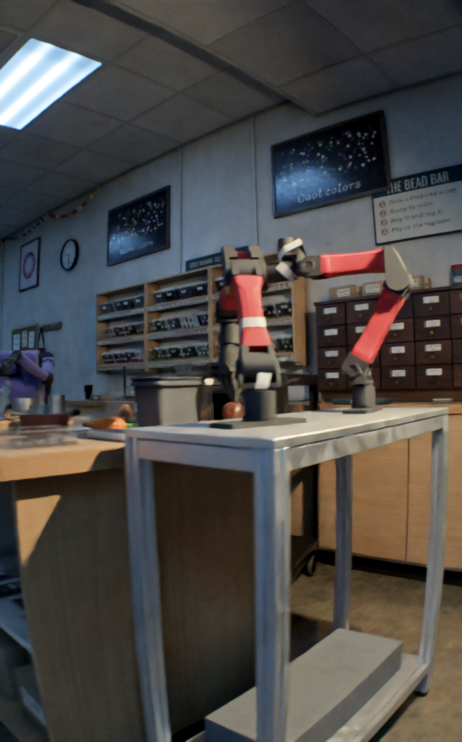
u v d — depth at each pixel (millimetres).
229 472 1341
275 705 758
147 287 4310
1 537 1525
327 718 1021
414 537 2384
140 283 4365
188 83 3281
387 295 1342
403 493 2438
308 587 2459
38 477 947
